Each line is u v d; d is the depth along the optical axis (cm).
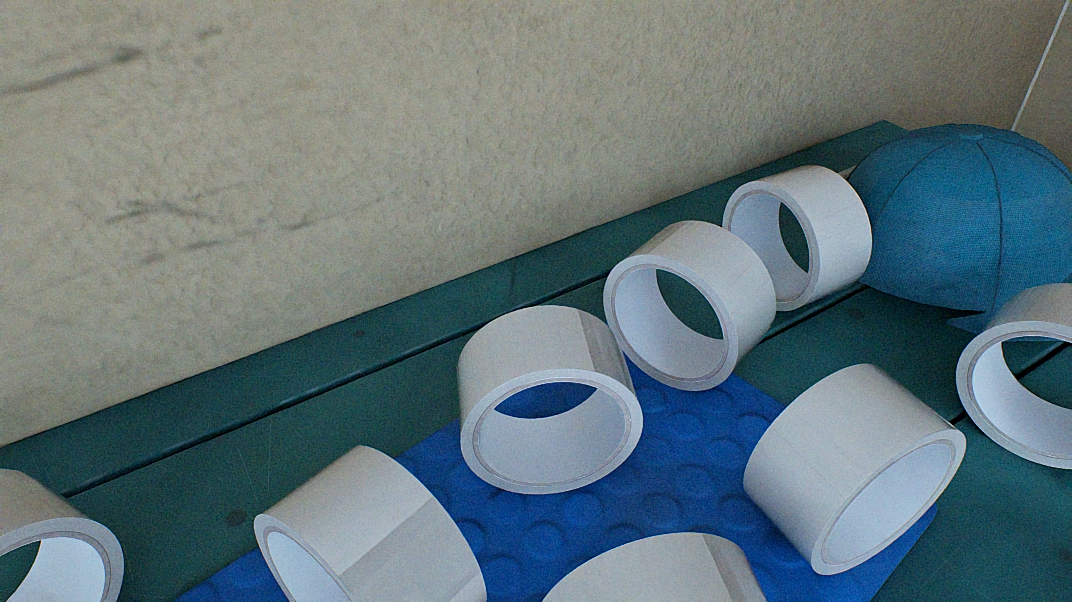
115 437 45.5
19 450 44.6
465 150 52.8
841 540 39.1
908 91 81.5
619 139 60.7
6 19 34.6
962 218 51.4
